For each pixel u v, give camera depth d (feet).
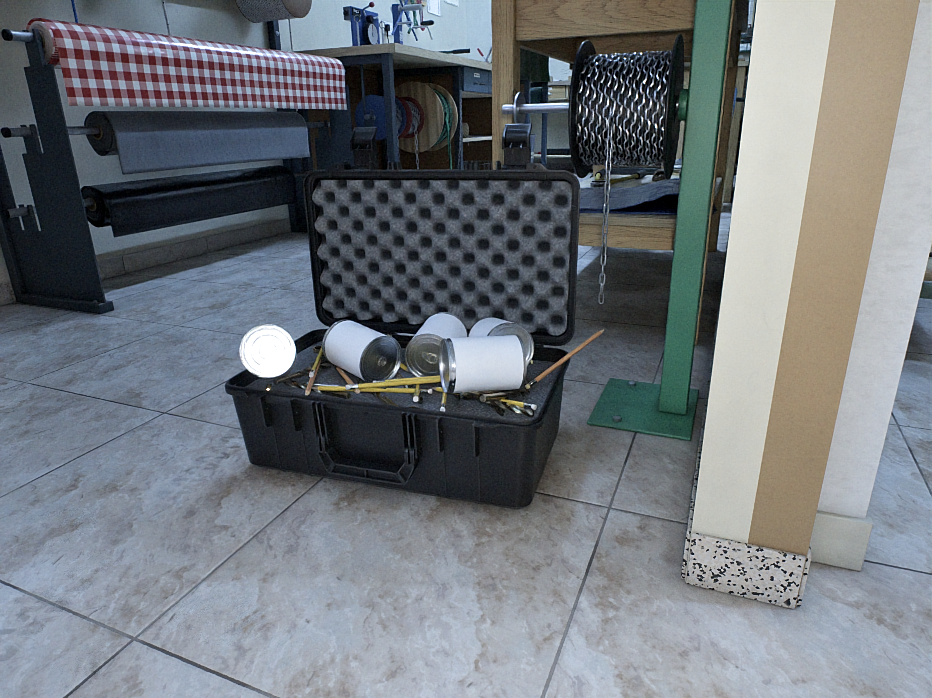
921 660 2.006
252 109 9.491
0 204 6.226
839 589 2.326
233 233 9.420
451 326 3.244
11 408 4.028
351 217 3.652
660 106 3.027
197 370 4.603
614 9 4.365
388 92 9.596
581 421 3.692
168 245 8.342
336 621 2.236
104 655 2.102
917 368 4.345
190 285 7.130
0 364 4.810
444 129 11.547
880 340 2.141
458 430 2.751
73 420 3.842
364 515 2.846
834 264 1.833
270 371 2.967
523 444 2.683
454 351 2.782
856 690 1.908
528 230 3.405
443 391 2.972
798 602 2.239
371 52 9.472
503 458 2.736
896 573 2.397
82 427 3.748
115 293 6.859
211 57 6.946
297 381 3.277
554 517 2.802
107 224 6.873
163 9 7.270
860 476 2.317
